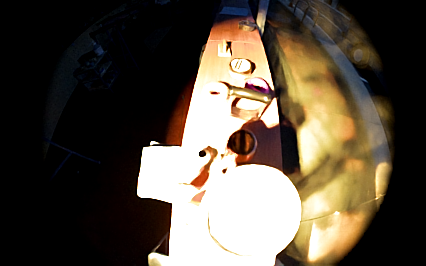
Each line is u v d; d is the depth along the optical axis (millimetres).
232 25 817
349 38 2317
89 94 2089
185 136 459
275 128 462
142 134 1643
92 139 1631
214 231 166
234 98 519
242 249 155
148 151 647
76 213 1099
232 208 184
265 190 194
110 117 1786
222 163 419
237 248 157
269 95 365
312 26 3347
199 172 408
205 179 399
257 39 721
